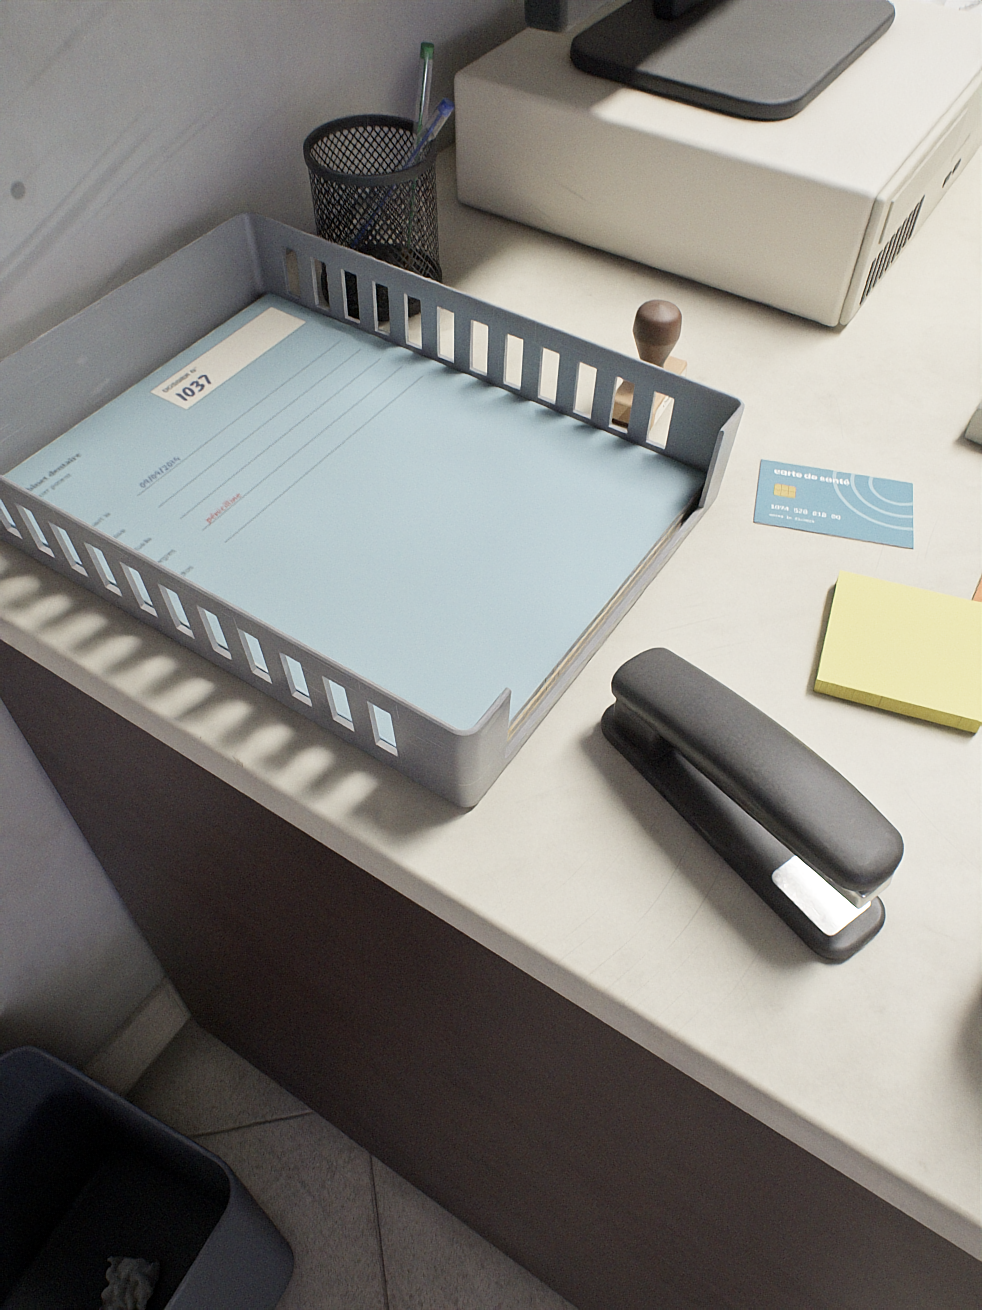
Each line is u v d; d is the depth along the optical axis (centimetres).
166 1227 101.2
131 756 59.7
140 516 55.1
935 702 48.5
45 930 86.6
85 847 86.2
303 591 51.9
